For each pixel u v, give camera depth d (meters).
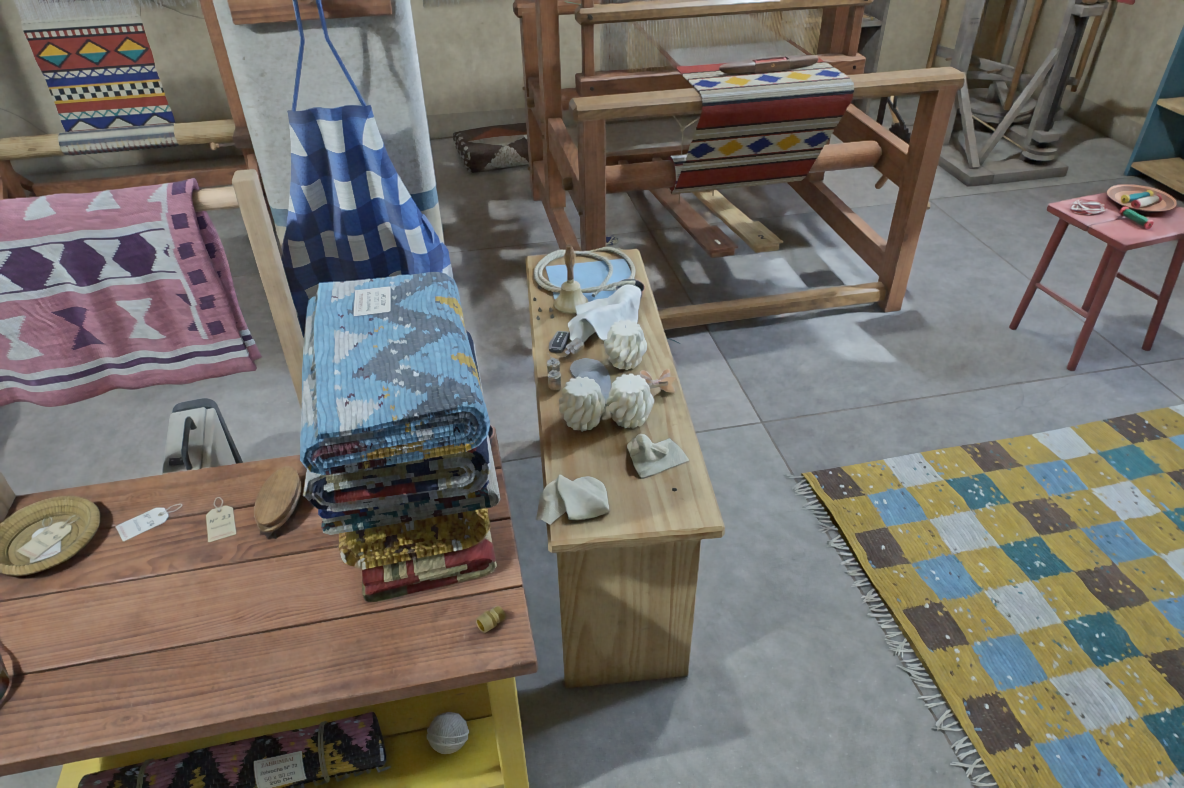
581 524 1.376
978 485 2.215
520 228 3.489
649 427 1.573
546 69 2.872
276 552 1.388
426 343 1.172
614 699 1.733
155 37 3.786
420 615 1.281
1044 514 2.128
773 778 1.595
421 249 1.462
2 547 1.382
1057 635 1.836
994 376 2.614
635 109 2.280
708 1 2.584
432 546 1.296
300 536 1.416
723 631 1.865
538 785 1.590
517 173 3.955
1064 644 1.817
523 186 3.833
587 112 2.256
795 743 1.651
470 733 1.560
